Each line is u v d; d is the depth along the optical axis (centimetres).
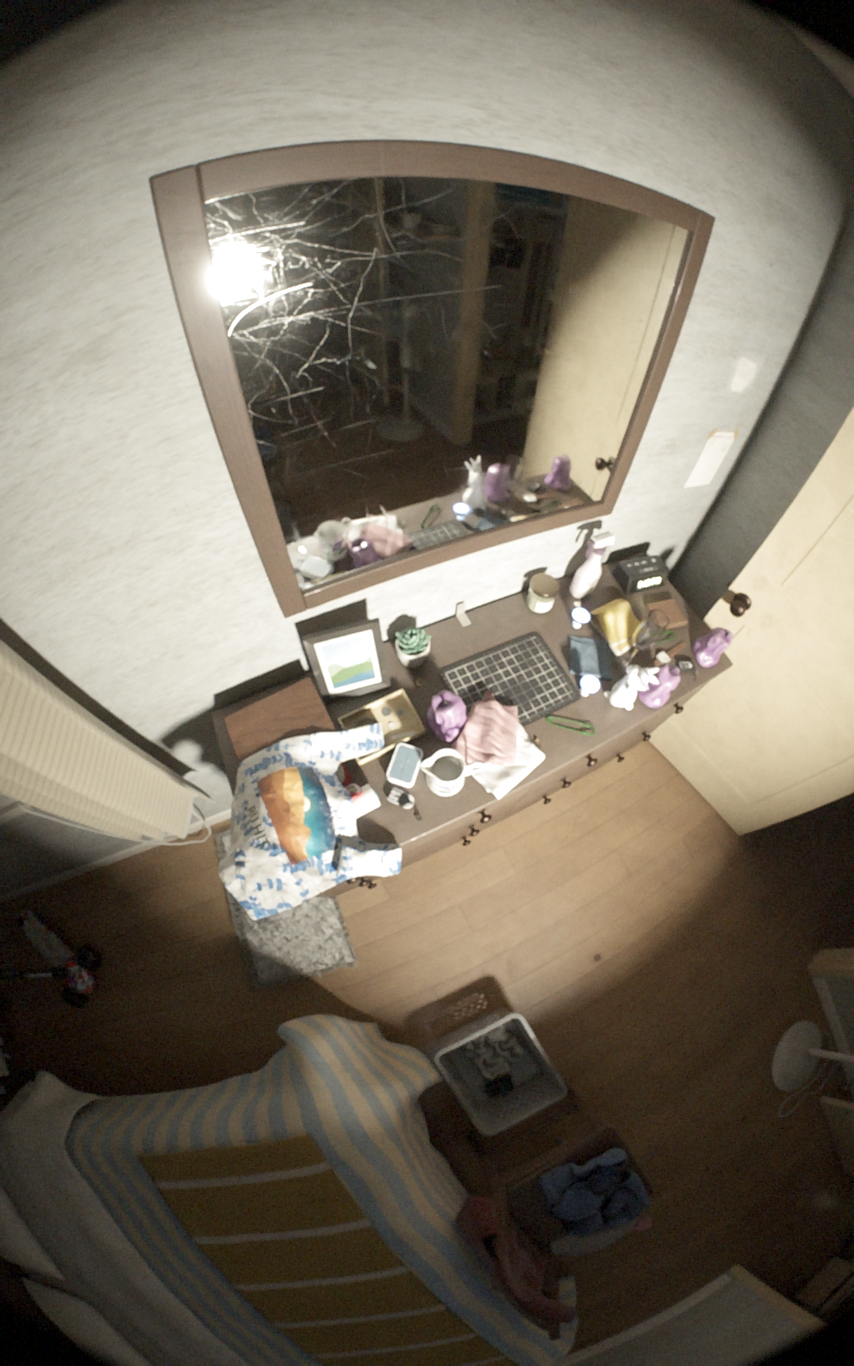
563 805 174.7
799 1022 118.5
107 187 16.2
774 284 51.9
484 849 165.9
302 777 85.1
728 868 159.6
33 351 26.9
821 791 115.2
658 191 33.7
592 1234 73.5
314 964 140.7
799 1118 91.1
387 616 105.5
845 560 76.6
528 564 113.1
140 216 21.4
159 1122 67.9
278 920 147.6
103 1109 73.3
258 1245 44.8
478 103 20.3
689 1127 102.4
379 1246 48.8
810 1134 83.4
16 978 88.1
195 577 69.0
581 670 109.3
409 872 161.1
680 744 170.8
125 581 61.5
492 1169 82.1
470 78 16.6
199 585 70.9
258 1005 132.7
